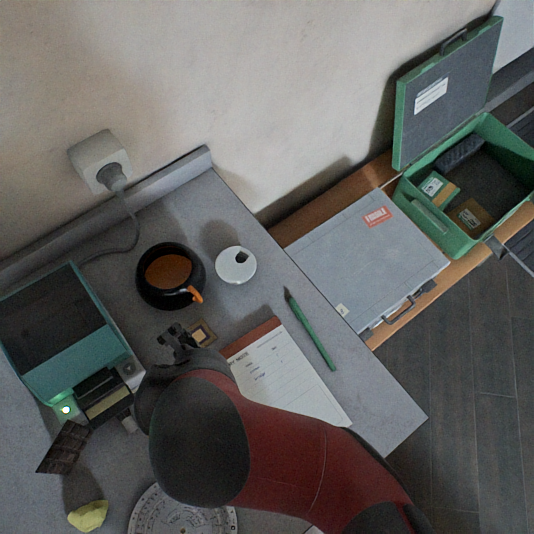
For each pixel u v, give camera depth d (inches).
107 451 29.55
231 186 44.36
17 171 27.20
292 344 32.53
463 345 70.72
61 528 27.79
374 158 63.29
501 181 60.24
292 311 33.84
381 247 48.98
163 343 24.53
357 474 15.92
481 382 68.70
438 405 67.05
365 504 14.70
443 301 73.30
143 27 25.27
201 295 33.90
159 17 25.43
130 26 24.73
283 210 56.85
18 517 27.88
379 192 51.67
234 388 18.90
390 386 32.17
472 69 52.05
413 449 64.54
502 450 65.17
